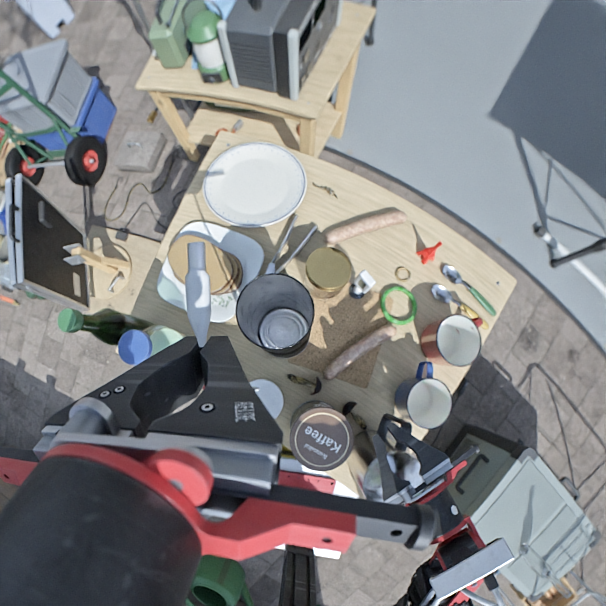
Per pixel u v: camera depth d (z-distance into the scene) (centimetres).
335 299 43.2
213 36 27.4
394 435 31.4
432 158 54.8
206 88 42.8
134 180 99.5
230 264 43.8
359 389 48.1
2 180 100.1
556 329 60.0
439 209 63.9
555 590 88.3
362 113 55.9
